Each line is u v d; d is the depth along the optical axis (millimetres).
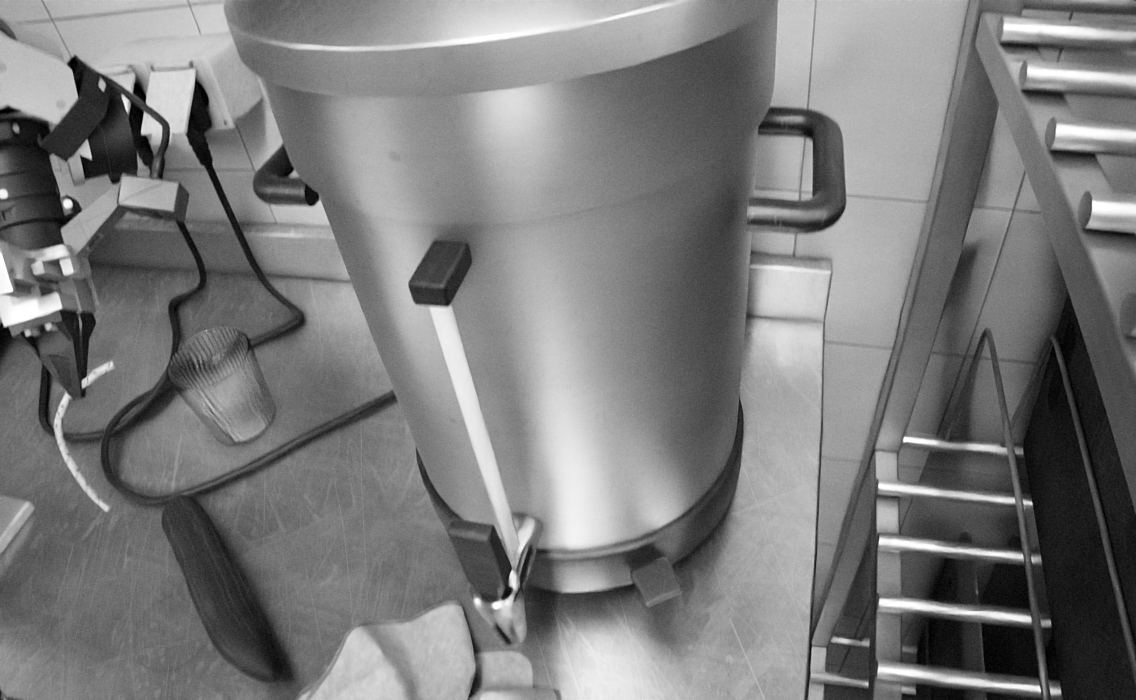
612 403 376
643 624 504
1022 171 560
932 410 767
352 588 545
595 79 252
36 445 681
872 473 765
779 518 551
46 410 715
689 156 291
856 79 547
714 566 530
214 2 628
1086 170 314
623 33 238
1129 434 228
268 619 531
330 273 806
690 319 365
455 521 361
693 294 355
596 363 354
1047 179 324
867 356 739
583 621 510
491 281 317
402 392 424
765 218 334
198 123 635
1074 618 540
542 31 231
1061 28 394
